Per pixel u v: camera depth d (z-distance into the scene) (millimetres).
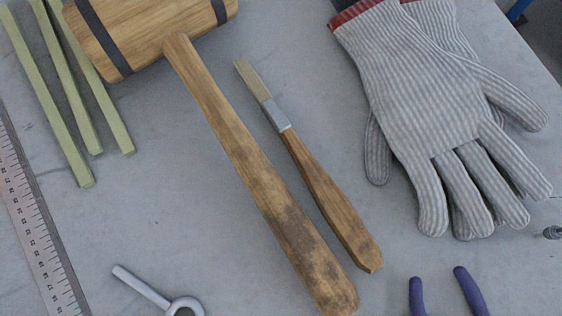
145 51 351
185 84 353
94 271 343
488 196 329
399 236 349
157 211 356
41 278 341
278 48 398
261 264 344
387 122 345
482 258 344
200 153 370
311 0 413
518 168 325
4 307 336
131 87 388
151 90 387
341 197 346
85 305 335
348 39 372
